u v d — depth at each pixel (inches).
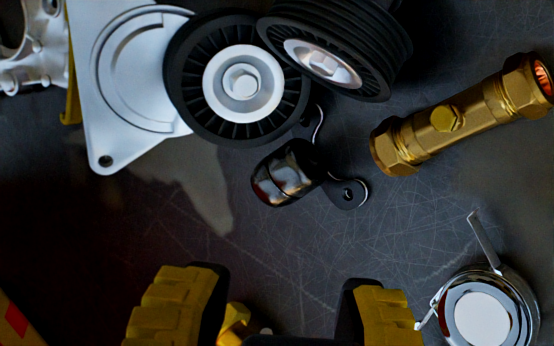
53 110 15.84
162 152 14.71
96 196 15.89
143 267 15.78
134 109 11.53
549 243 11.48
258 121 11.89
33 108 16.11
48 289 17.44
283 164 11.68
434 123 10.55
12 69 15.48
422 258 12.59
